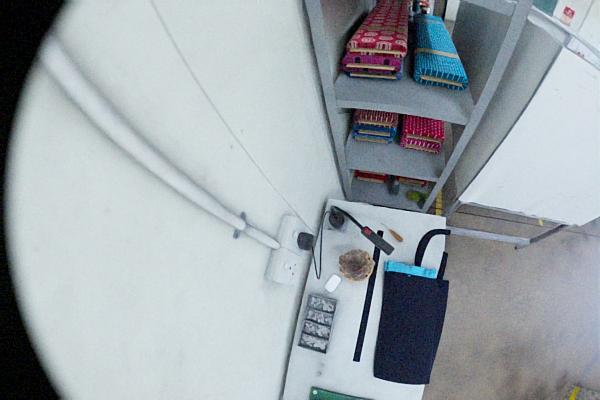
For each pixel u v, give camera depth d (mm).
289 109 433
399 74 596
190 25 128
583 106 299
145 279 141
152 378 110
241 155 308
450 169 782
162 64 119
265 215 418
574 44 2965
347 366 562
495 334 1196
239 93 262
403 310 611
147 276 144
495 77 387
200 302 233
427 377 490
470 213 1650
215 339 257
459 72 564
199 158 218
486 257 1475
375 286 684
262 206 402
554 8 2415
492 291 1351
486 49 607
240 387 305
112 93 76
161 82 128
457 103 571
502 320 1237
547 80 305
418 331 579
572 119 350
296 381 533
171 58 127
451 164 752
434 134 844
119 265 107
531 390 899
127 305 109
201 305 234
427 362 520
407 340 564
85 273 65
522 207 826
